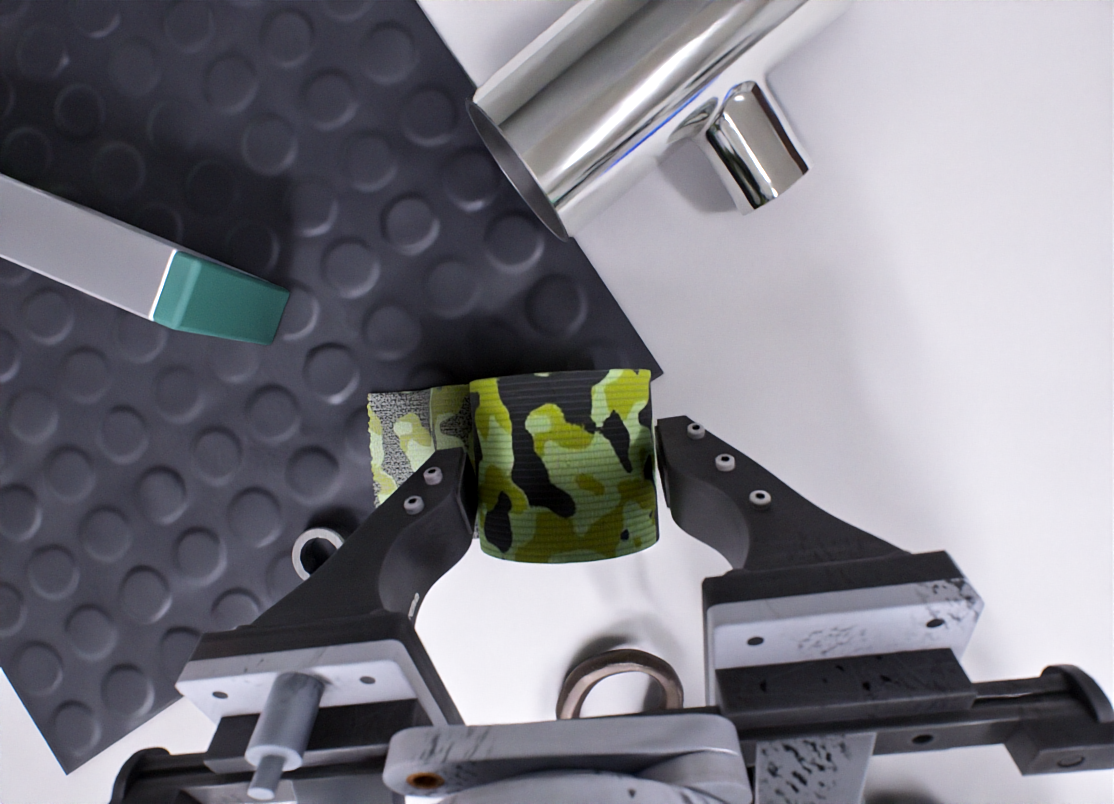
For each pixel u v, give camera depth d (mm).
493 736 88
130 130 221
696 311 205
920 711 97
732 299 204
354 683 106
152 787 111
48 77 224
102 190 223
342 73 213
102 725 228
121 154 222
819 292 201
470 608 215
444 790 92
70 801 232
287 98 215
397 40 211
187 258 167
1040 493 196
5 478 229
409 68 210
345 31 212
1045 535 196
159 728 228
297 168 215
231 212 218
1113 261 192
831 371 201
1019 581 197
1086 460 194
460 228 210
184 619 223
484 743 87
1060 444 195
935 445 198
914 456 199
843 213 200
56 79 223
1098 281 193
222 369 220
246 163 217
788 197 201
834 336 201
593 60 154
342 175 214
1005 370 196
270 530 219
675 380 206
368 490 215
